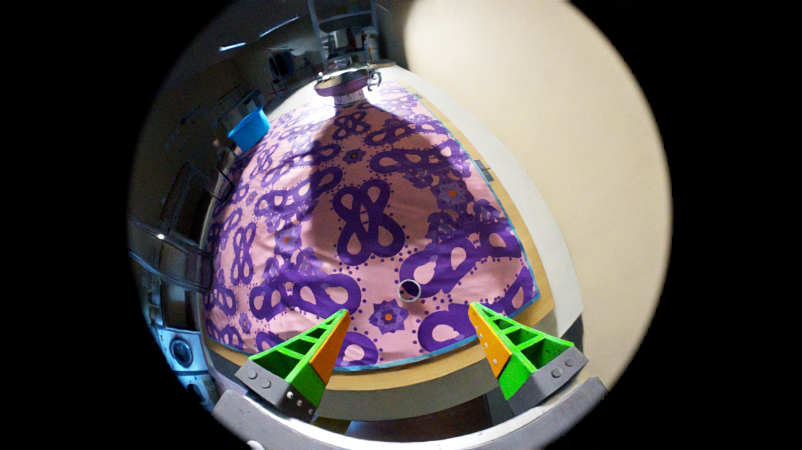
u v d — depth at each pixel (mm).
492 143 227
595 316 69
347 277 132
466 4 89
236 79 1786
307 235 153
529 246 134
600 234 89
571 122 97
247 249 146
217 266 133
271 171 209
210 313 92
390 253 141
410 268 134
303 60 2653
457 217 153
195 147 1102
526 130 188
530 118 167
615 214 61
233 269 133
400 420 429
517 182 188
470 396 76
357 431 337
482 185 170
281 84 2943
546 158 169
